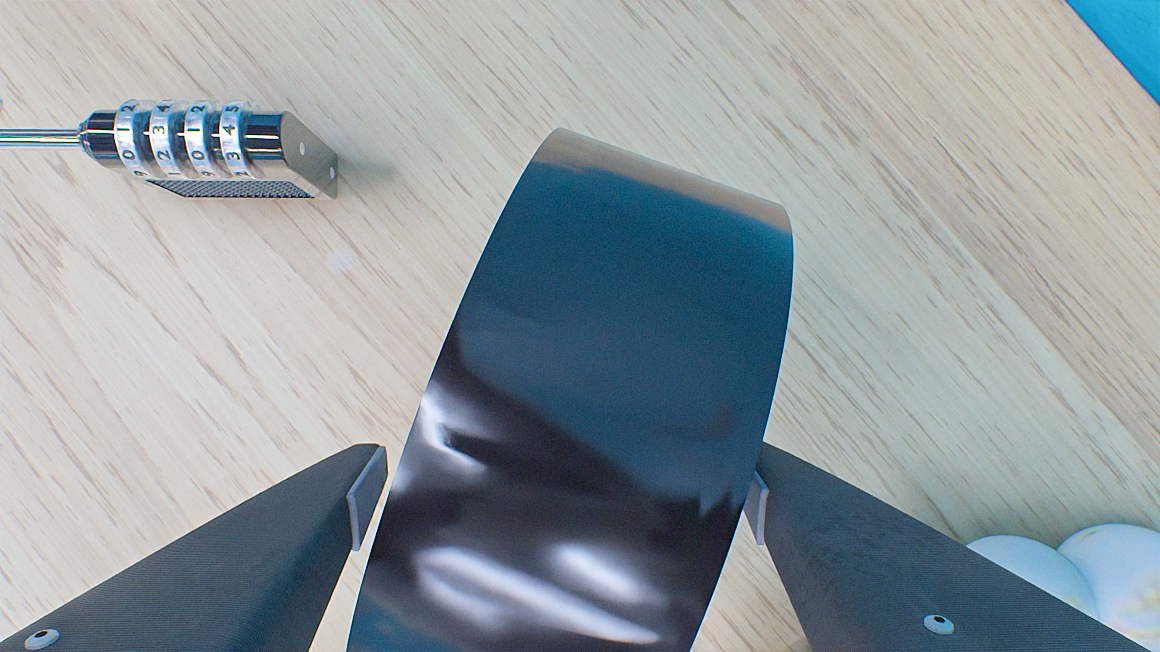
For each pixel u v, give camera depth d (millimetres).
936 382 228
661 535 97
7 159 229
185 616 73
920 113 231
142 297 227
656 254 110
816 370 228
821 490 103
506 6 232
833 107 231
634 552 97
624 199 117
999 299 229
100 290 227
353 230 229
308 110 230
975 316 229
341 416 226
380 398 226
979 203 230
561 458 97
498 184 229
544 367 99
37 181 229
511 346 100
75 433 225
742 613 224
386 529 98
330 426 226
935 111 231
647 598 97
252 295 227
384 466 121
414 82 231
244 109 184
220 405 226
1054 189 230
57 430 225
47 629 71
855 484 226
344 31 231
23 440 225
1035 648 67
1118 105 232
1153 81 240
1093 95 232
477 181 229
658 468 97
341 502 101
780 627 224
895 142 231
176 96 230
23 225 228
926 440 227
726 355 103
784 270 114
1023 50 232
